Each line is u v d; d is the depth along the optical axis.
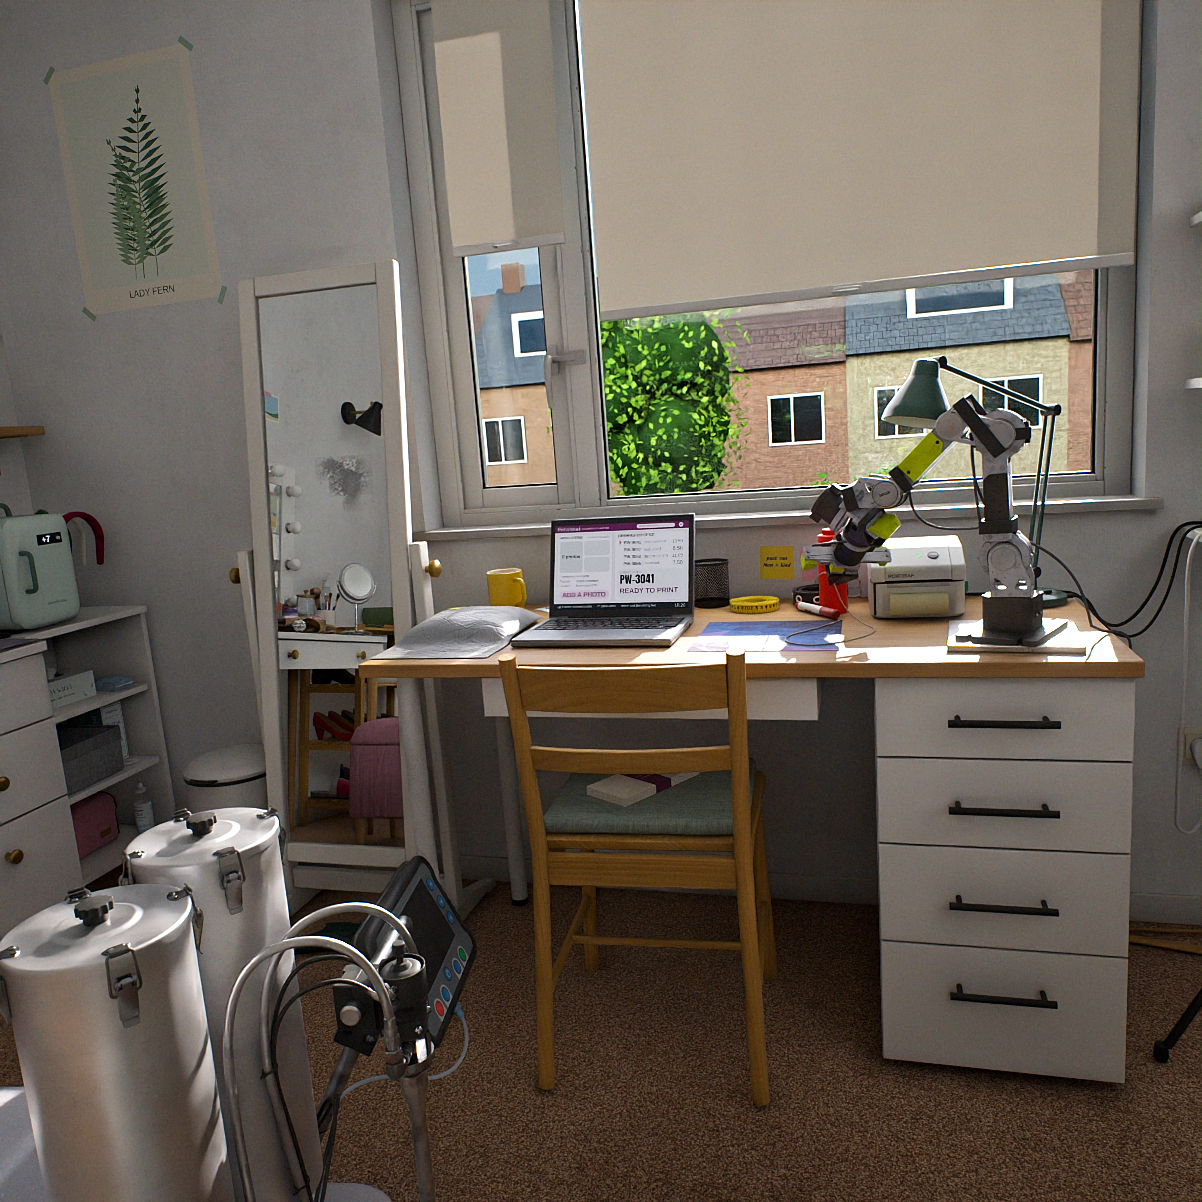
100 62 2.361
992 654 1.501
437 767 2.182
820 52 1.956
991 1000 1.537
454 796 2.484
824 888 2.249
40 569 2.276
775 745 2.228
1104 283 1.969
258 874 1.016
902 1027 1.625
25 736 2.124
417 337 2.346
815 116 1.980
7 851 2.074
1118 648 1.482
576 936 1.836
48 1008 0.786
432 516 2.405
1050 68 1.853
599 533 1.991
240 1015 1.011
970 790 1.520
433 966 1.434
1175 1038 1.612
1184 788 2.008
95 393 2.548
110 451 2.570
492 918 2.292
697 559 2.195
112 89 2.366
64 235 2.483
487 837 2.481
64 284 2.510
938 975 1.591
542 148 2.139
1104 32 1.820
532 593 2.320
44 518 2.296
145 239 2.420
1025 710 1.475
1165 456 1.903
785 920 2.185
